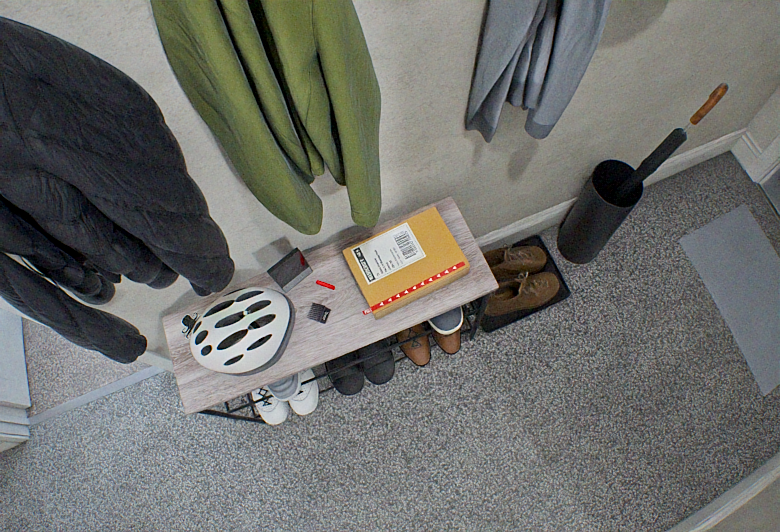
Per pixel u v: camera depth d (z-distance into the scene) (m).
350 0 0.538
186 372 1.125
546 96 0.809
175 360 1.138
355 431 1.594
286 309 1.077
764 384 1.457
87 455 1.647
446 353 1.544
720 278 1.617
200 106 0.628
